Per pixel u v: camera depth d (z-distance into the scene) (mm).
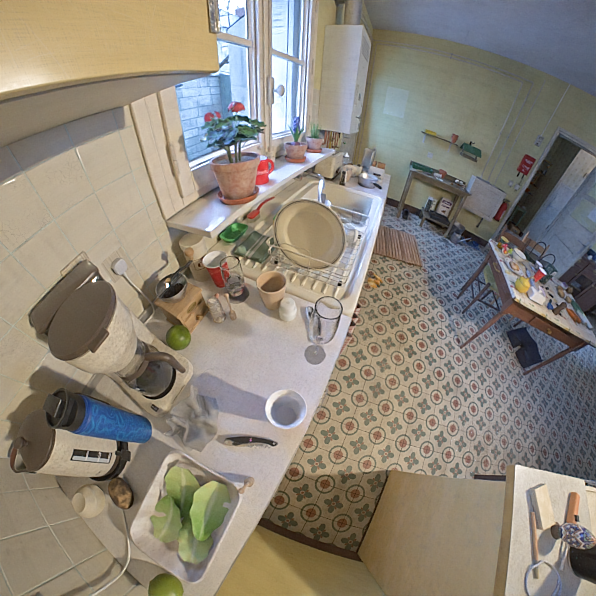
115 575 145
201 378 495
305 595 286
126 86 132
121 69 92
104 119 241
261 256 754
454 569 229
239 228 868
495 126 1371
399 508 629
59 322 215
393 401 1237
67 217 270
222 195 621
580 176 1600
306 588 318
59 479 248
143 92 194
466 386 1254
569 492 192
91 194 302
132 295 522
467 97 1325
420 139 2037
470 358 1404
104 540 195
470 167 1924
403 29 1046
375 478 926
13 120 69
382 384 1317
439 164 2149
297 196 1129
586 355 1265
